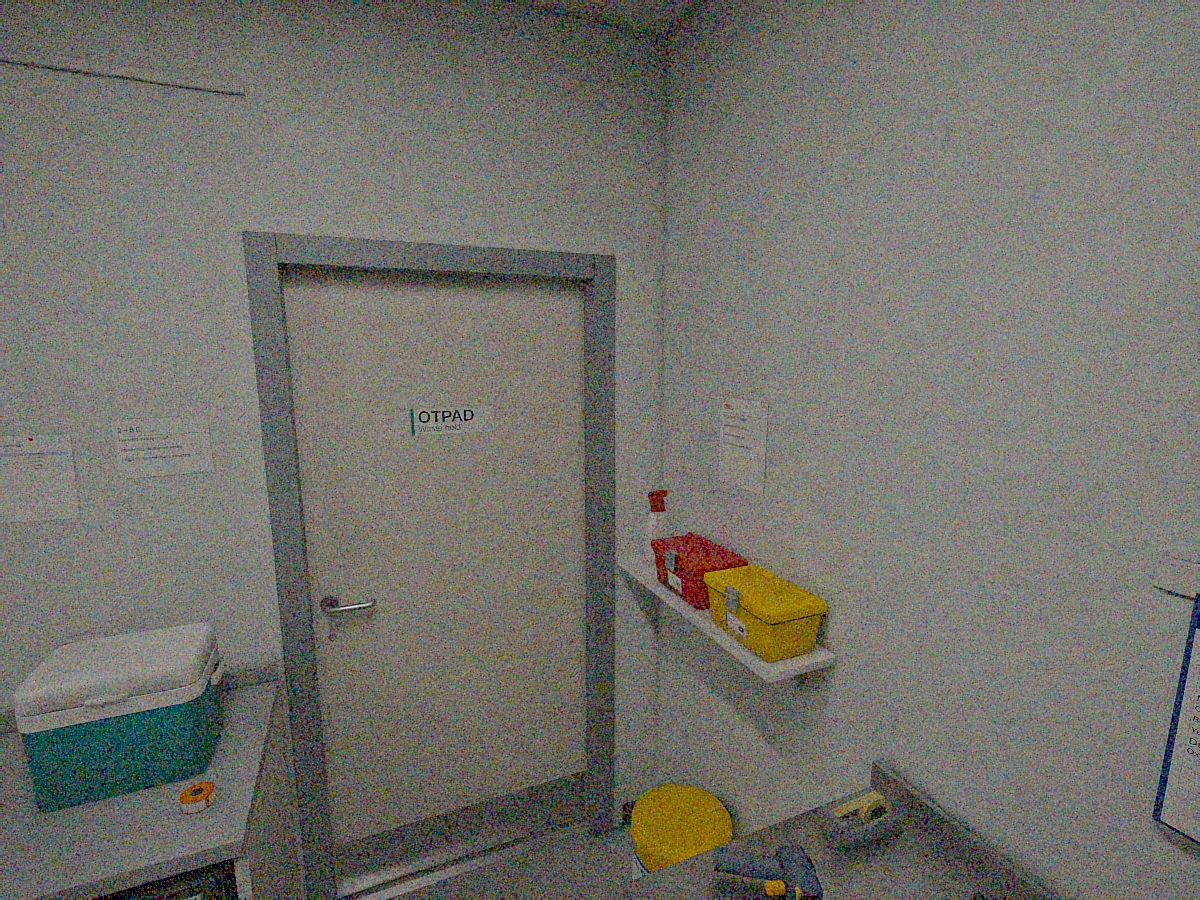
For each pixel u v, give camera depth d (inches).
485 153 65.96
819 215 51.25
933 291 41.77
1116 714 33.14
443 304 69.94
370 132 61.18
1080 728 34.88
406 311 68.44
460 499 74.32
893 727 47.51
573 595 82.76
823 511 53.14
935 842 42.82
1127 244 31.26
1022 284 36.25
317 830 69.65
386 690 74.29
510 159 67.12
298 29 57.42
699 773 76.89
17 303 52.34
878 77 44.81
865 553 49.00
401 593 73.18
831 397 51.35
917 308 43.03
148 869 41.21
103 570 57.83
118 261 54.67
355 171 61.18
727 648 54.92
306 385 65.50
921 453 43.51
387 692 74.37
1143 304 30.80
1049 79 34.15
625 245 74.21
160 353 56.99
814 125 51.10
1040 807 37.30
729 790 70.53
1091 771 34.49
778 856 39.24
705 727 74.72
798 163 53.17
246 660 64.16
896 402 45.23
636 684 85.12
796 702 58.26
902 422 44.85
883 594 47.56
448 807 80.12
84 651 49.88
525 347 74.65
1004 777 39.33
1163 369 30.22
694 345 71.22
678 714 81.17
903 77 42.85
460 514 74.61
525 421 76.13
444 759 78.82
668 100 73.04
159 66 53.72
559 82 67.97
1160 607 30.98
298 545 64.11
